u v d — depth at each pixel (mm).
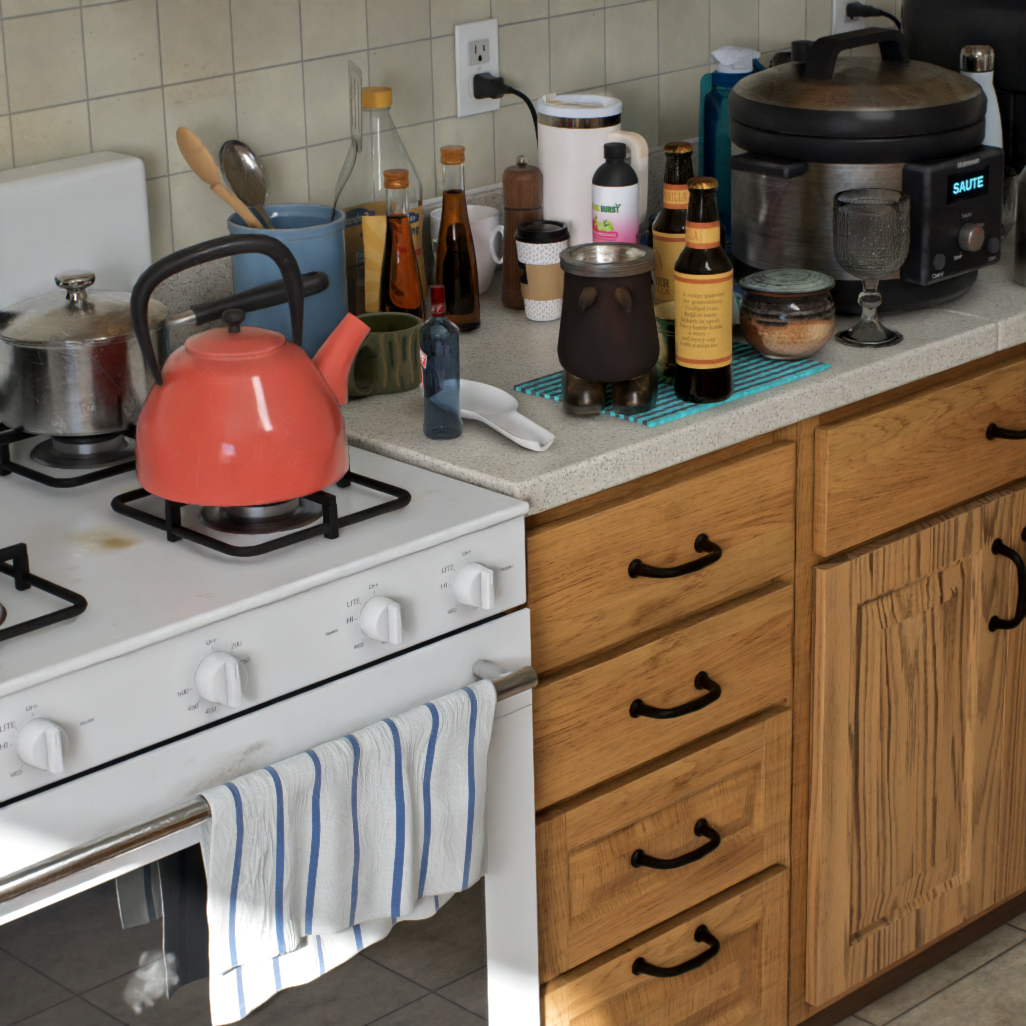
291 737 2318
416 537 2379
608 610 2642
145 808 2217
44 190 2689
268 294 2640
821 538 2877
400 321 2824
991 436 3045
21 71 2728
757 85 3022
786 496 2805
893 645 3013
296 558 2334
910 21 3483
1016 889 3329
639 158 3010
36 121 2755
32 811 2132
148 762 2207
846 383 2810
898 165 2939
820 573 2892
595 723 2668
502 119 3233
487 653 2472
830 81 2981
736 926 2921
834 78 2995
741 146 3023
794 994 3068
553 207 3055
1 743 2101
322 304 2825
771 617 2835
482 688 2394
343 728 2361
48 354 2519
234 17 2907
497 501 2467
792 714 2938
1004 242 3341
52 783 2170
